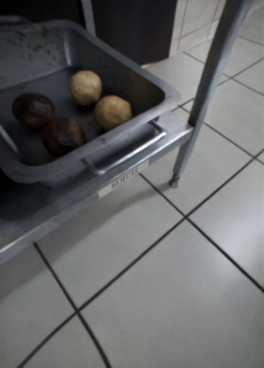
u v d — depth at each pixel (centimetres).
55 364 35.2
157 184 54.8
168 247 46.0
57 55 44.0
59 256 43.9
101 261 43.8
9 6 50.4
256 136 66.4
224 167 58.9
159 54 85.3
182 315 39.2
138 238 46.8
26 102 31.0
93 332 37.2
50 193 29.0
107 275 42.4
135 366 35.2
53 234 46.4
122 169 31.8
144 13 70.6
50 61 43.8
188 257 45.1
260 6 114.5
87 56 42.6
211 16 94.0
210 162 59.7
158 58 86.5
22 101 31.2
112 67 38.6
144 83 34.7
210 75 30.0
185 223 49.3
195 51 94.7
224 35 26.1
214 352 36.7
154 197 52.7
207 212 51.1
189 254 45.4
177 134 36.4
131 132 30.7
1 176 30.1
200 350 36.7
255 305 40.8
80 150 24.9
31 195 28.7
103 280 41.8
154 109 29.7
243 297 41.4
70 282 41.4
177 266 44.0
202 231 48.5
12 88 41.0
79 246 45.2
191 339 37.4
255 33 103.2
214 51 27.8
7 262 42.9
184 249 46.0
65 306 39.1
